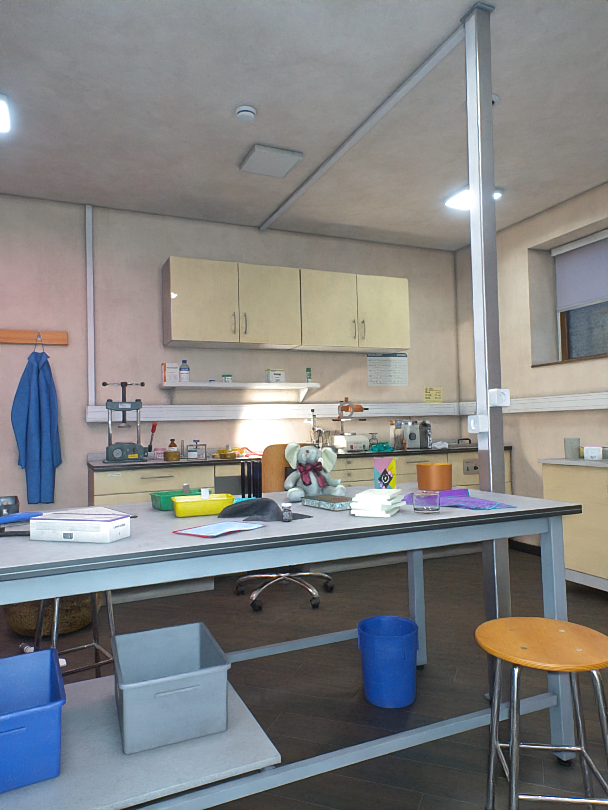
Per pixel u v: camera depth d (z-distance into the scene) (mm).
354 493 2256
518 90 2878
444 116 3091
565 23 2417
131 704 1520
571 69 2727
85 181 3778
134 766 1461
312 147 3385
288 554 1479
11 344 3936
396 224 4714
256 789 1417
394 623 2394
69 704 1801
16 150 3358
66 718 1715
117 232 4252
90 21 2330
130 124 3093
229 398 4536
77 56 2539
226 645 2848
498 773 1779
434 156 3543
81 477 4073
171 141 3279
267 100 2895
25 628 2996
